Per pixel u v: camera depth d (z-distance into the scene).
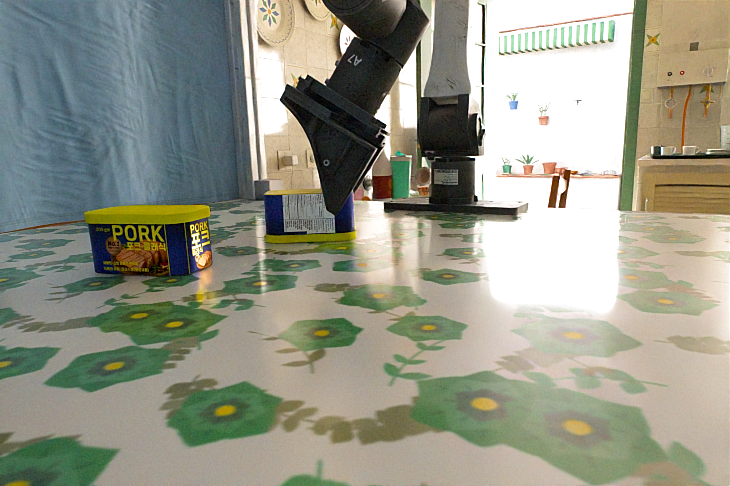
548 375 0.205
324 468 0.150
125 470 0.152
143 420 0.180
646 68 3.069
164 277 0.382
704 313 0.269
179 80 0.838
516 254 0.421
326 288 0.339
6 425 0.180
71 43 0.688
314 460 0.154
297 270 0.390
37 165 0.673
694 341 0.233
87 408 0.190
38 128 0.669
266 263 0.417
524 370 0.210
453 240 0.489
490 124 3.592
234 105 0.916
